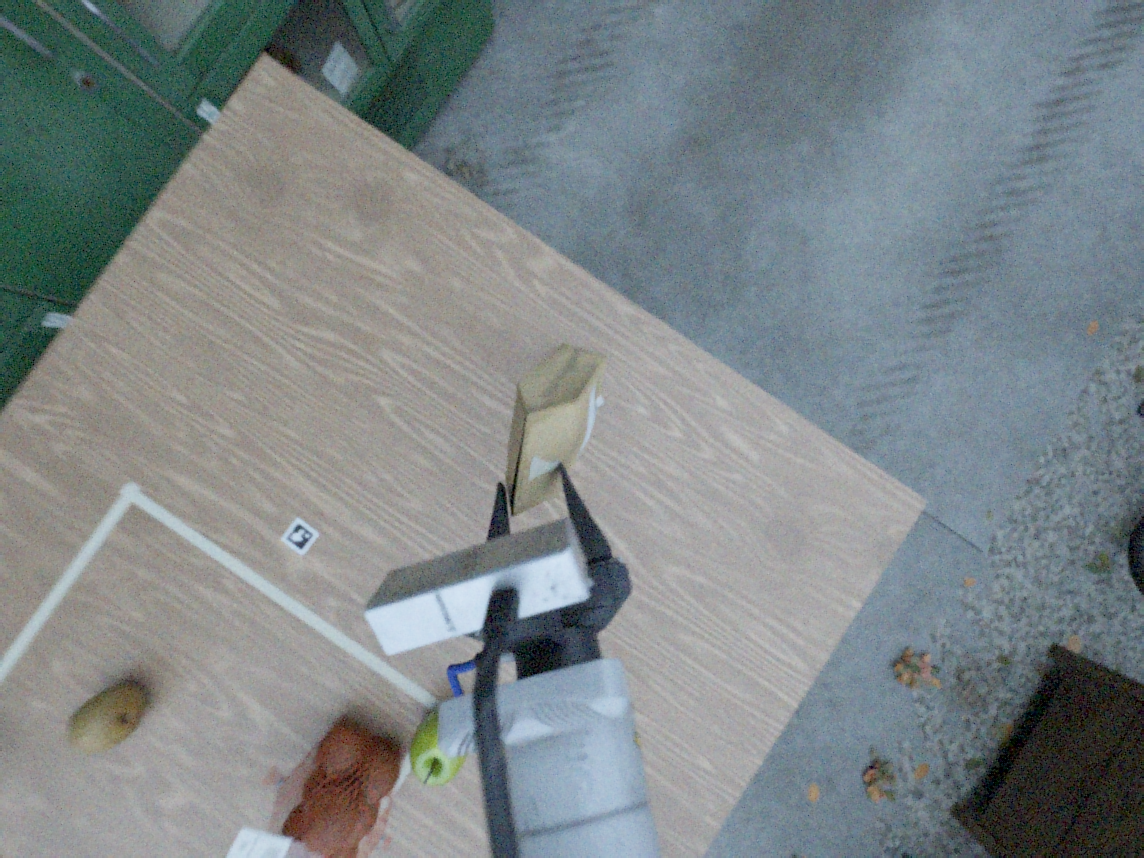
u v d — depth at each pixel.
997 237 1.315
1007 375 1.298
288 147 0.594
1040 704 1.259
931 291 1.308
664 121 1.328
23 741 0.562
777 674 0.566
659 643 0.568
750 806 1.247
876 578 0.571
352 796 0.480
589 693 0.165
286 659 0.567
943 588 1.273
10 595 0.570
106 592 0.570
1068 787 1.082
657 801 0.560
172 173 0.722
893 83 1.334
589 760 0.182
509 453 0.334
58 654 0.567
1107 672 1.136
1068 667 1.263
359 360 0.582
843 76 1.335
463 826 0.558
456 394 0.581
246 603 0.569
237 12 0.669
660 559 0.572
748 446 0.578
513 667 0.566
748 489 0.576
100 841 0.557
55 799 0.559
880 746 1.254
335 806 0.468
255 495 0.575
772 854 1.242
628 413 0.580
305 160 0.593
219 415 0.579
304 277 0.587
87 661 0.566
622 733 0.196
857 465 0.577
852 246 1.313
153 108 0.648
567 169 1.322
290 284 0.586
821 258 1.312
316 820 0.460
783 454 0.578
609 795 0.176
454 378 0.582
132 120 0.635
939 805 1.247
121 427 0.579
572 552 0.151
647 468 0.577
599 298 0.586
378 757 0.523
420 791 0.560
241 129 0.595
